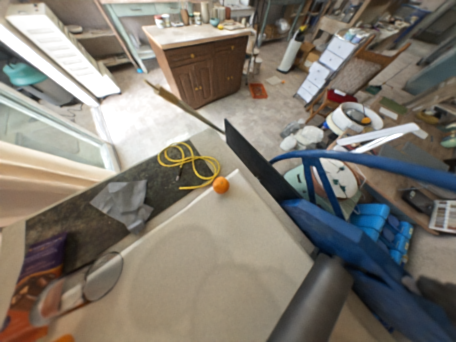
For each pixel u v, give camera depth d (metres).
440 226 0.718
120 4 1.472
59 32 1.137
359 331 0.241
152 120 1.621
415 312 0.172
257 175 0.498
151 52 2.074
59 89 1.476
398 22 2.694
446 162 1.021
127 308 0.230
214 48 1.252
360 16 2.051
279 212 0.346
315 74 1.645
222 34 1.190
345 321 0.247
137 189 0.342
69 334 0.205
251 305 0.246
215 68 1.438
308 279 0.245
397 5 2.747
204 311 0.238
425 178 0.153
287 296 0.258
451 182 0.139
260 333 0.229
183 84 1.347
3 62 1.997
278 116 1.882
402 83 2.884
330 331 0.193
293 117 1.900
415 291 0.162
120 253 0.272
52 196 0.497
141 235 0.292
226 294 0.252
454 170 0.936
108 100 1.746
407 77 3.095
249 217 0.331
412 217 0.793
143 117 1.635
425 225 0.761
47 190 0.485
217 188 0.318
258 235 0.311
